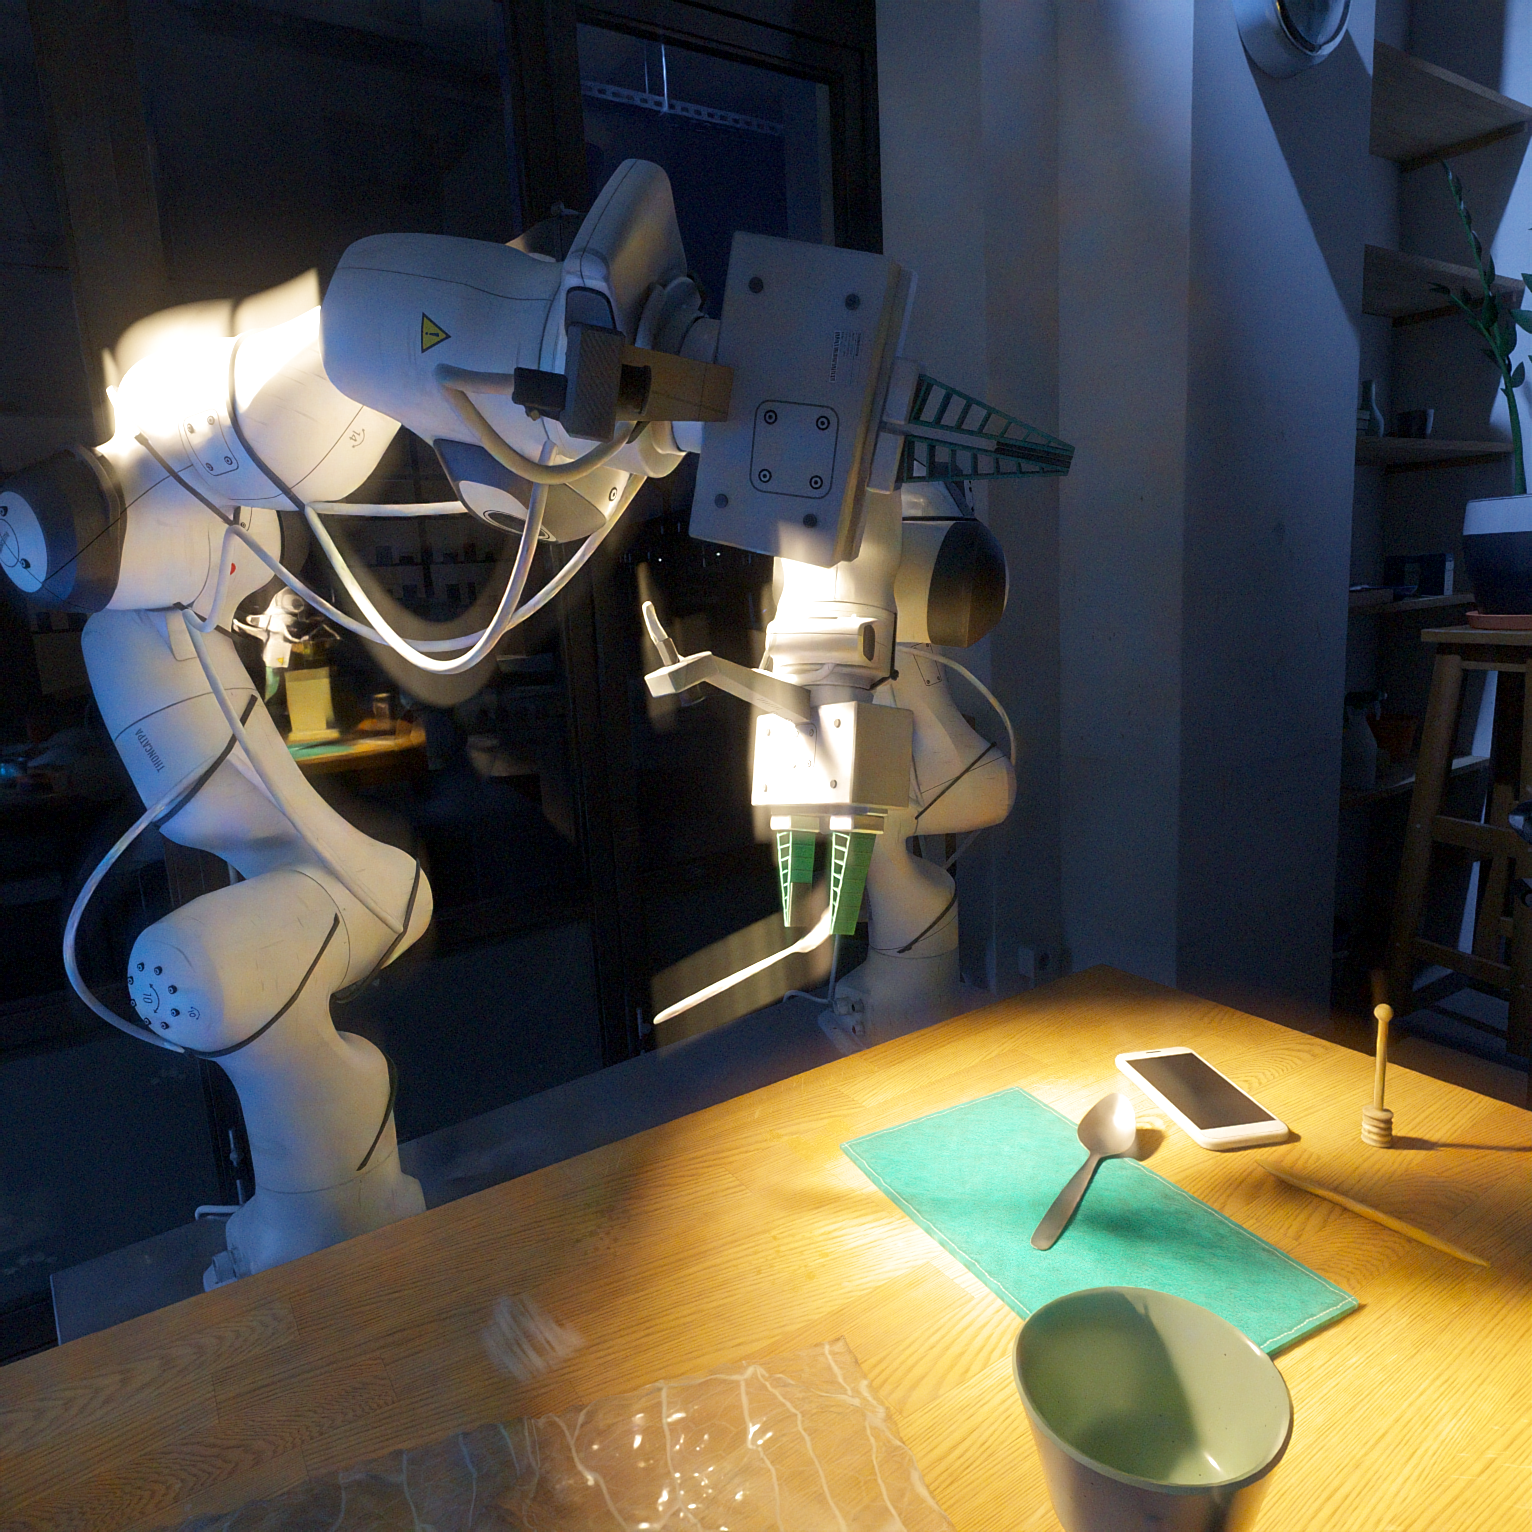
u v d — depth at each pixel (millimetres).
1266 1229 691
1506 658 2437
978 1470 520
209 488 683
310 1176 803
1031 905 2370
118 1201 1725
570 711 2047
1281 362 2127
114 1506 527
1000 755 1211
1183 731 2096
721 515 460
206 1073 1762
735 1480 522
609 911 2137
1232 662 2158
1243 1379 373
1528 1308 608
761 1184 775
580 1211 754
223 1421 578
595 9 1905
